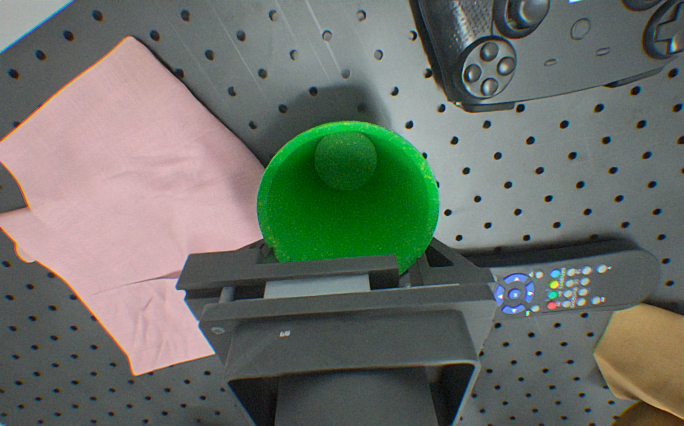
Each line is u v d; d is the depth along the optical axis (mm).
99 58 225
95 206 252
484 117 242
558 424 368
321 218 214
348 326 116
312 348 110
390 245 183
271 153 262
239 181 241
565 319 313
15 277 291
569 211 271
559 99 238
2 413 357
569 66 189
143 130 239
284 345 112
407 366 106
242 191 243
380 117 242
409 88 234
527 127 245
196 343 304
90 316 308
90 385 341
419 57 227
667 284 302
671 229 278
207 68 228
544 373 339
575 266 266
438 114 241
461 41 182
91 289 295
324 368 105
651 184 266
